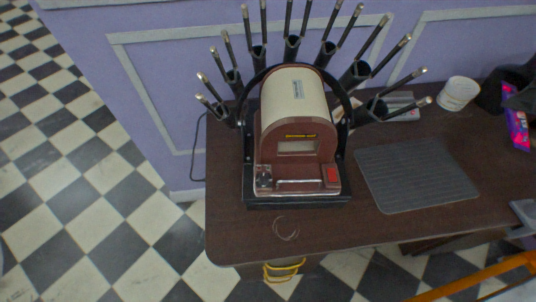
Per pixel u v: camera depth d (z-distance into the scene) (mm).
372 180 635
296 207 581
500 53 803
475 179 638
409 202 598
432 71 831
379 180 635
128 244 1261
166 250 1243
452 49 764
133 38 602
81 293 1132
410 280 1156
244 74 744
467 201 602
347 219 578
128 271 1186
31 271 1187
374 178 637
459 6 648
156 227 1313
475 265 1192
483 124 750
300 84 516
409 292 1127
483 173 648
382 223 571
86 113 1814
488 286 1138
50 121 1769
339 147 625
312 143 564
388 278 1162
